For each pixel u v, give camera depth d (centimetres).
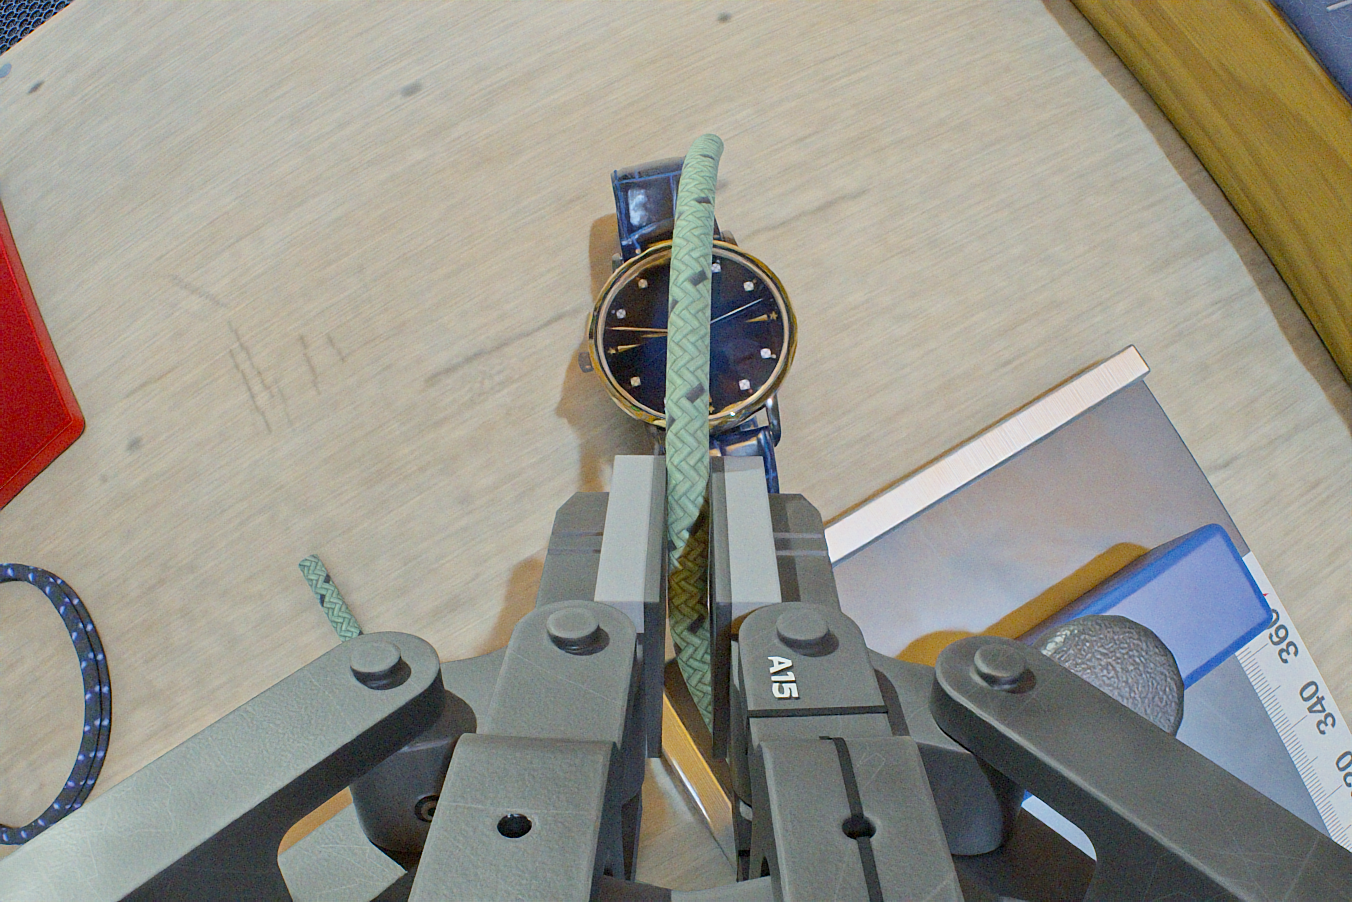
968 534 21.7
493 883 6.6
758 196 24.1
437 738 9.2
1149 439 21.9
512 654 9.6
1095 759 8.4
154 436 23.7
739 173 24.2
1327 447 22.5
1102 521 21.7
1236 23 19.3
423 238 24.3
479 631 22.6
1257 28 18.8
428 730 9.3
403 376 23.7
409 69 25.2
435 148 24.7
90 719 21.7
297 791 8.0
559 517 12.8
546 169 24.5
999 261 23.6
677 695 21.4
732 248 18.9
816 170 24.2
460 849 6.8
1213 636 17.7
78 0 26.7
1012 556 21.6
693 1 25.2
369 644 9.4
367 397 23.6
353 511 23.2
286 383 23.8
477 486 23.2
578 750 7.7
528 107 24.8
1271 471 22.5
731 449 18.8
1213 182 23.8
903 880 6.7
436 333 23.8
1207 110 22.3
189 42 25.9
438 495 23.2
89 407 24.0
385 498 23.2
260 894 7.9
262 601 22.9
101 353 24.2
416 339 23.8
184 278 24.5
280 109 25.2
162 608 23.0
